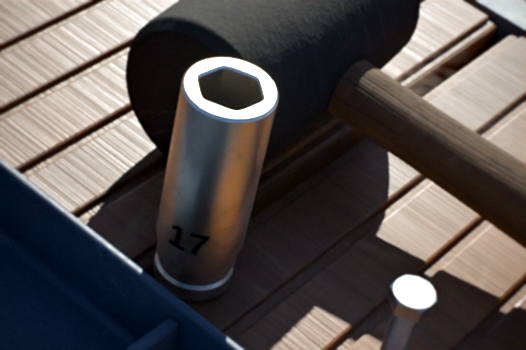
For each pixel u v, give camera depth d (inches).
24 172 17.45
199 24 16.41
